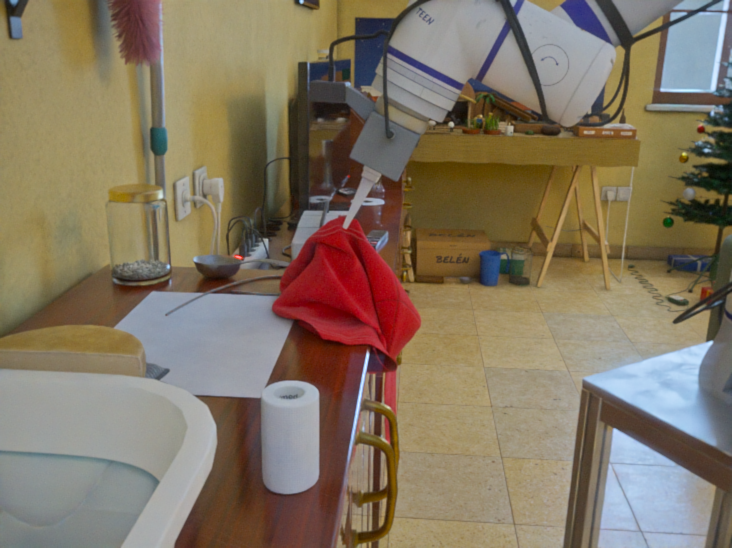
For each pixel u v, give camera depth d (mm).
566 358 2979
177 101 1466
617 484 2120
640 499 2051
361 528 973
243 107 2017
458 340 3141
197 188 1594
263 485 566
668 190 4290
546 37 774
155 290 1005
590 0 882
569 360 2961
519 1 786
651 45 4058
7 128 864
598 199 3696
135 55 1103
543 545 1852
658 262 4366
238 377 746
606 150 3559
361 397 717
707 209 3926
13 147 878
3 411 402
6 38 855
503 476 2148
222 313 922
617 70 4110
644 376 1112
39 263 950
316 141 1937
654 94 4182
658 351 3067
